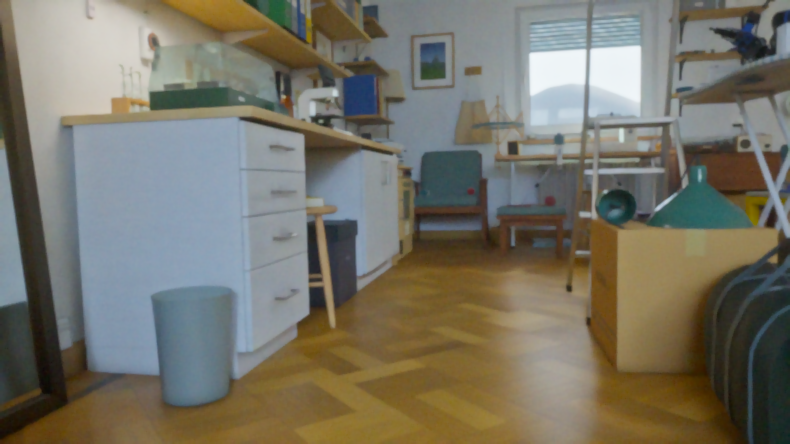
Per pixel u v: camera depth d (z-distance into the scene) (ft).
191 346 4.524
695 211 5.113
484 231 14.746
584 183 16.201
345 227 8.418
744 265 4.531
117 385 5.120
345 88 14.591
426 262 12.571
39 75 5.144
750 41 7.917
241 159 5.053
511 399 4.594
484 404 4.503
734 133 15.694
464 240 17.102
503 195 17.107
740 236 4.925
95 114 5.305
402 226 12.514
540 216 12.746
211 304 4.571
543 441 3.844
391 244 11.303
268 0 8.340
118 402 4.711
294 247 6.174
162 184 5.226
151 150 5.226
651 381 4.931
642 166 16.242
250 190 5.130
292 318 6.101
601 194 5.878
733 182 14.419
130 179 5.291
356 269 9.108
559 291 8.988
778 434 3.295
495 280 10.107
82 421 4.341
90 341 5.500
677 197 5.367
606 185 16.081
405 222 12.869
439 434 3.984
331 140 7.967
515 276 10.484
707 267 4.992
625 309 5.146
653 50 16.054
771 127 15.495
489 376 5.146
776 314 3.349
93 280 5.447
